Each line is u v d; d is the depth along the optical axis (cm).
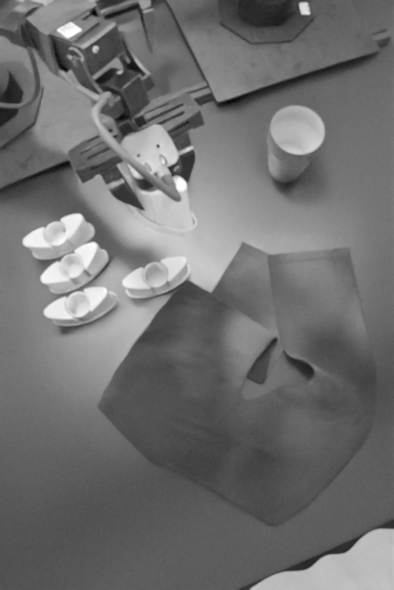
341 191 99.7
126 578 87.5
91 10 48.2
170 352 93.8
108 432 92.0
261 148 101.3
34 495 90.0
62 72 48.2
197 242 98.0
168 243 98.0
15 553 88.2
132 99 47.9
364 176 100.3
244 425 91.9
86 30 44.1
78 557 88.1
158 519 89.4
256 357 90.7
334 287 96.2
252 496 87.1
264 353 93.4
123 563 88.0
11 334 95.1
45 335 95.0
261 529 89.0
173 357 93.7
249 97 103.2
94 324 95.4
